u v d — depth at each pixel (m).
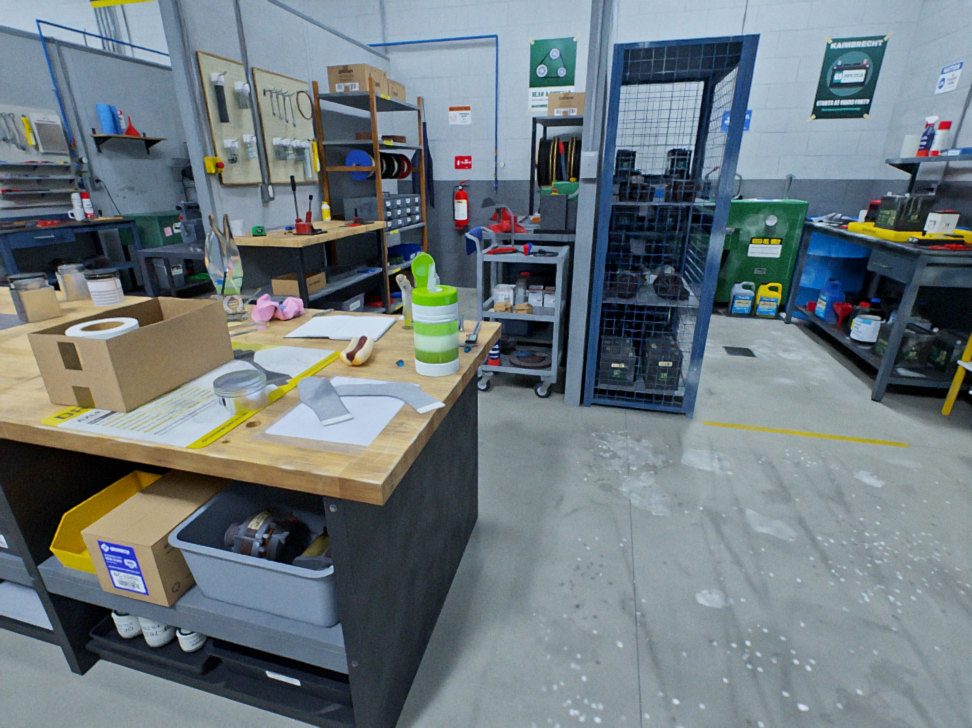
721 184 2.205
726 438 2.431
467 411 1.576
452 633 1.407
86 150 4.617
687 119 4.529
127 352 0.980
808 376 3.162
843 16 3.995
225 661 1.185
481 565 1.651
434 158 5.259
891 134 4.119
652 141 4.666
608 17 2.092
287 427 0.937
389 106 4.294
